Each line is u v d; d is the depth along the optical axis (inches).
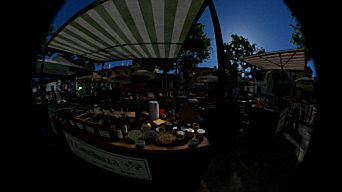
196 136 23.29
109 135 17.84
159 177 20.79
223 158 41.44
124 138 20.80
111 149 17.65
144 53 86.02
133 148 17.52
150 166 19.74
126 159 18.06
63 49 21.59
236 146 50.36
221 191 17.71
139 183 20.40
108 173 18.30
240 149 45.26
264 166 19.04
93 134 17.00
